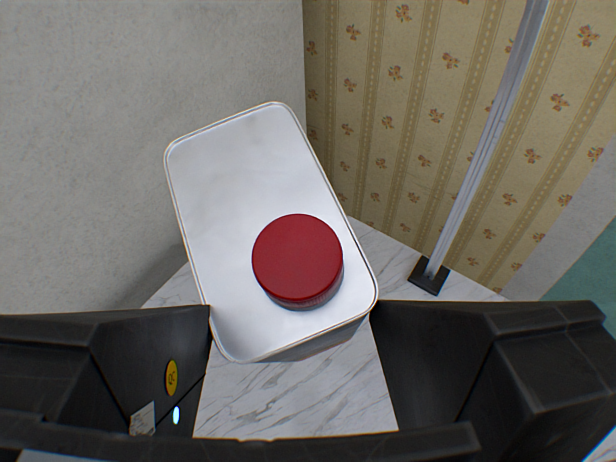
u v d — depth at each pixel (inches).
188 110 23.70
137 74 19.08
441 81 32.75
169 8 18.58
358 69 37.55
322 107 44.53
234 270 5.59
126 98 19.23
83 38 15.35
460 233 44.52
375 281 5.29
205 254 5.72
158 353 3.14
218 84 24.87
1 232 15.85
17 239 16.85
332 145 48.15
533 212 35.66
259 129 6.54
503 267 43.56
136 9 16.94
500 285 45.98
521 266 41.51
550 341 2.09
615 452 16.55
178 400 3.58
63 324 2.09
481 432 2.17
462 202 18.66
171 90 21.70
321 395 20.33
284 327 5.21
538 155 31.29
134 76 18.98
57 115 16.12
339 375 21.07
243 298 5.42
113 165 20.57
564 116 27.29
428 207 45.04
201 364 4.66
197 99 23.90
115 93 18.47
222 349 5.14
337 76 39.86
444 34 29.39
